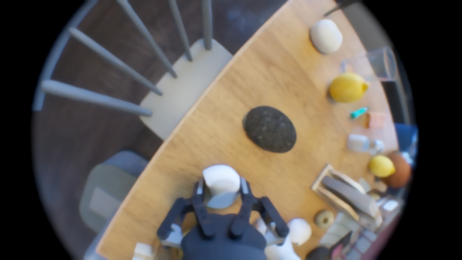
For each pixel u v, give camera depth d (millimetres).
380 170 304
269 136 213
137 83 821
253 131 213
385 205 284
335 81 235
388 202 294
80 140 780
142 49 790
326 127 281
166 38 811
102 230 454
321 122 275
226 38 894
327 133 285
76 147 778
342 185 239
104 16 673
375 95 318
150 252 220
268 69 231
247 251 94
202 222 139
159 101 460
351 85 207
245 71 223
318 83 259
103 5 649
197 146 226
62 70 663
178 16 266
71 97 173
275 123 210
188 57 434
